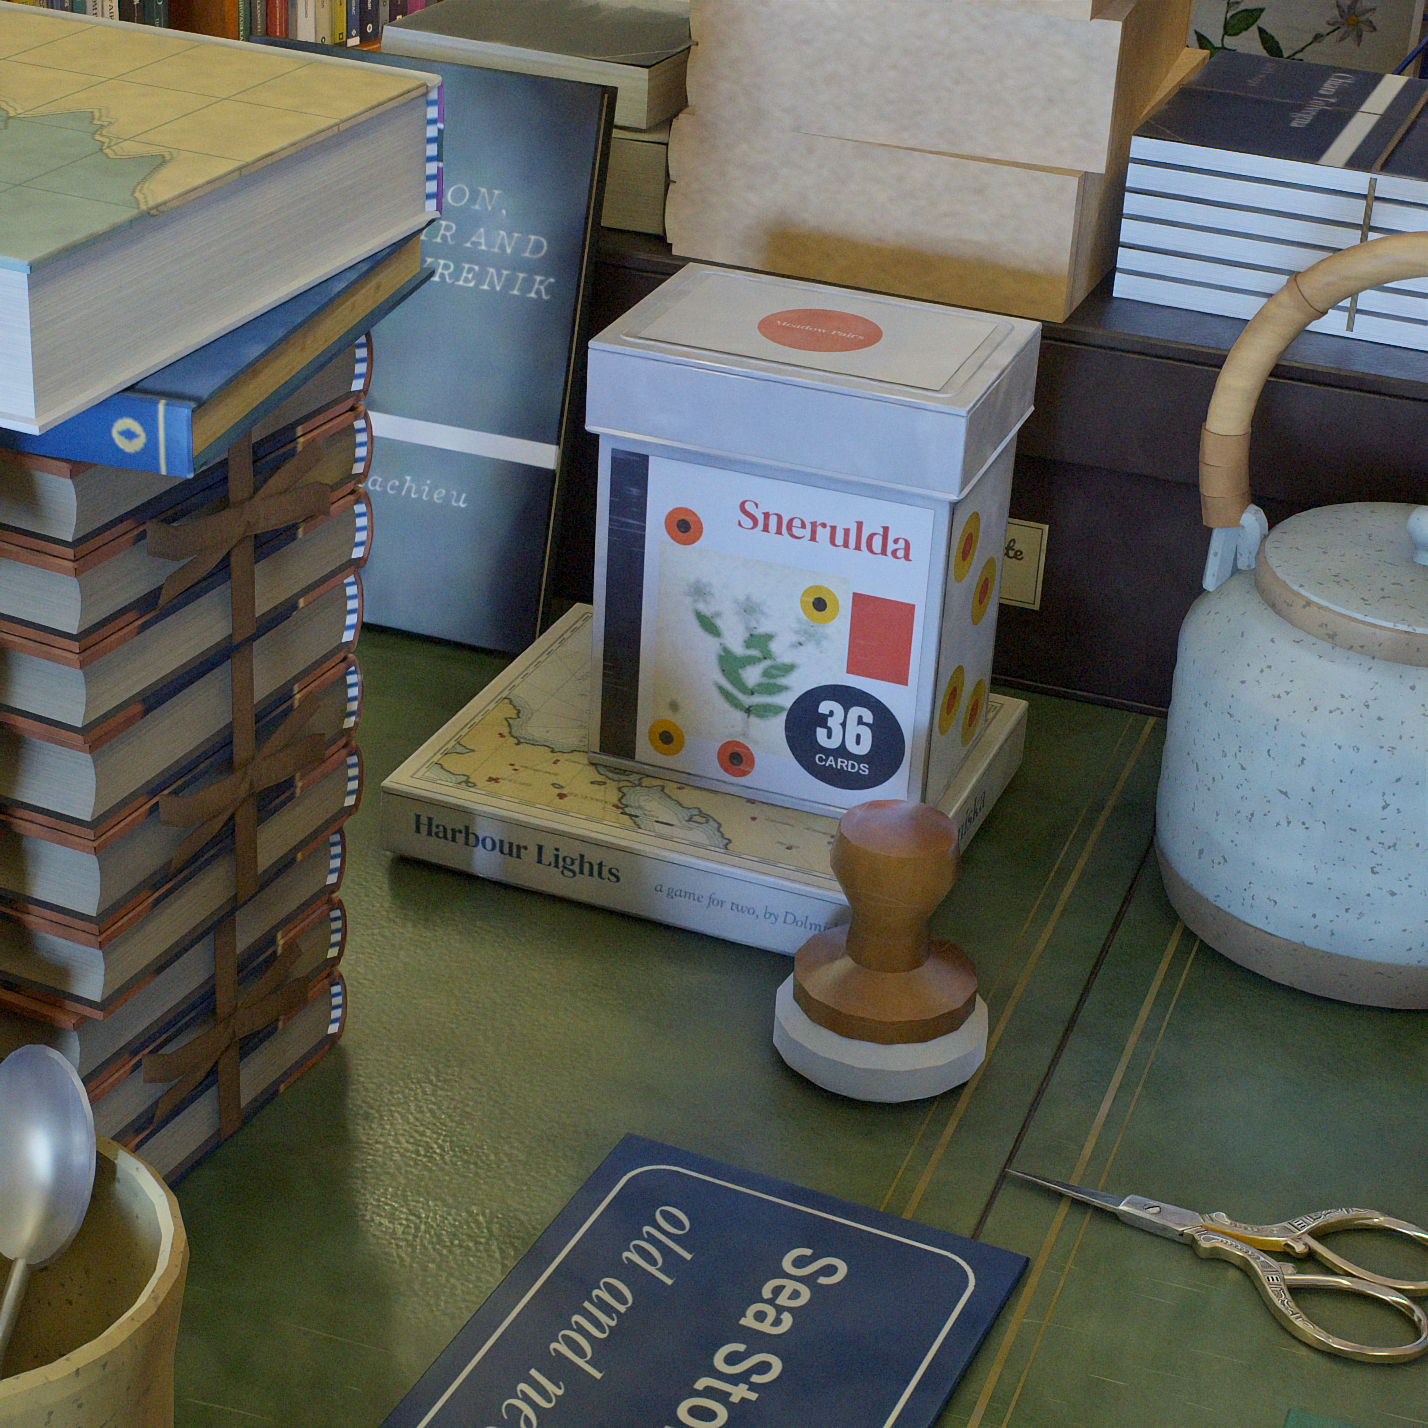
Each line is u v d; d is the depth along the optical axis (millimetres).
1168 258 896
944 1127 724
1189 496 899
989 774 851
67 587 584
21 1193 512
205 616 627
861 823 720
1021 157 872
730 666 801
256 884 674
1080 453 898
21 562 581
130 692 608
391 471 945
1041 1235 687
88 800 609
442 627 949
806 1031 730
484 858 812
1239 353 779
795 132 889
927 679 781
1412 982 773
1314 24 1403
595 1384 626
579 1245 669
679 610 799
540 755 834
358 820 847
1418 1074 757
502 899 812
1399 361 868
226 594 633
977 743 854
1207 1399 637
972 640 816
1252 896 780
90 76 633
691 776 821
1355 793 751
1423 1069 759
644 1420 617
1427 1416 636
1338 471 872
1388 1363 651
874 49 871
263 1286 655
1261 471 880
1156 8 918
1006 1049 757
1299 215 879
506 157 914
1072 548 920
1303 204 873
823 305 806
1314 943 774
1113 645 929
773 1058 748
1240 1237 685
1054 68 858
